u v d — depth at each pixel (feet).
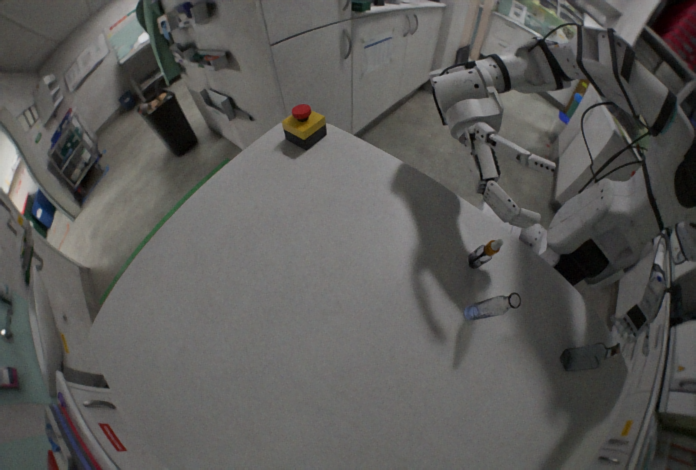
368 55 3.125
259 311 1.092
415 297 1.102
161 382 0.893
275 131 1.665
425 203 1.337
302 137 1.439
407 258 1.193
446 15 3.661
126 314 1.056
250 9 1.459
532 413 0.742
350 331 1.043
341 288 1.136
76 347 1.429
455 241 1.224
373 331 1.039
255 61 2.140
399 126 5.192
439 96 0.984
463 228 1.258
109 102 6.239
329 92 3.108
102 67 4.351
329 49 2.498
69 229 4.386
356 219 1.302
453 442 0.756
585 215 1.018
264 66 2.130
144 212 4.389
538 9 3.530
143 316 1.059
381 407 0.878
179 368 0.942
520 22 4.523
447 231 1.253
